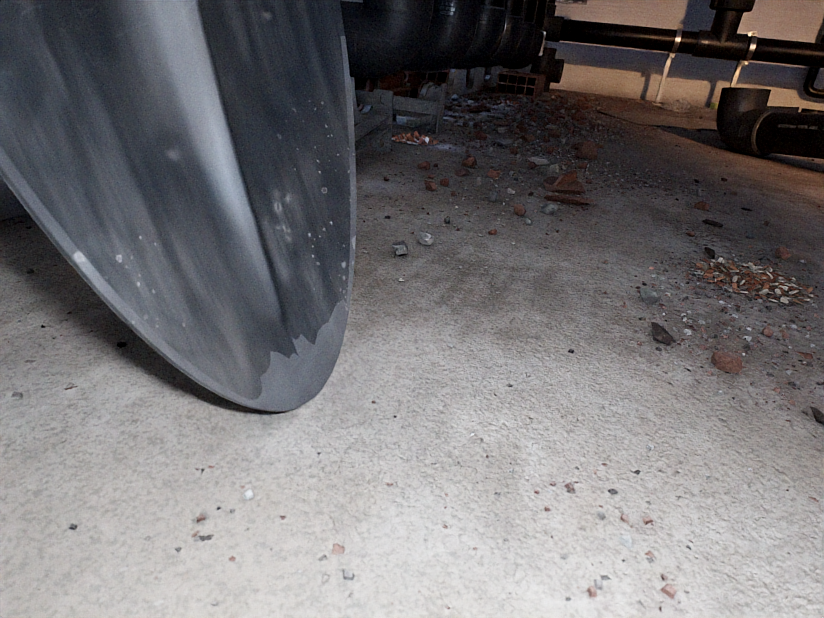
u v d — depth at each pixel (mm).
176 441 311
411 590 241
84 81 238
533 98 2654
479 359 423
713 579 262
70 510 262
